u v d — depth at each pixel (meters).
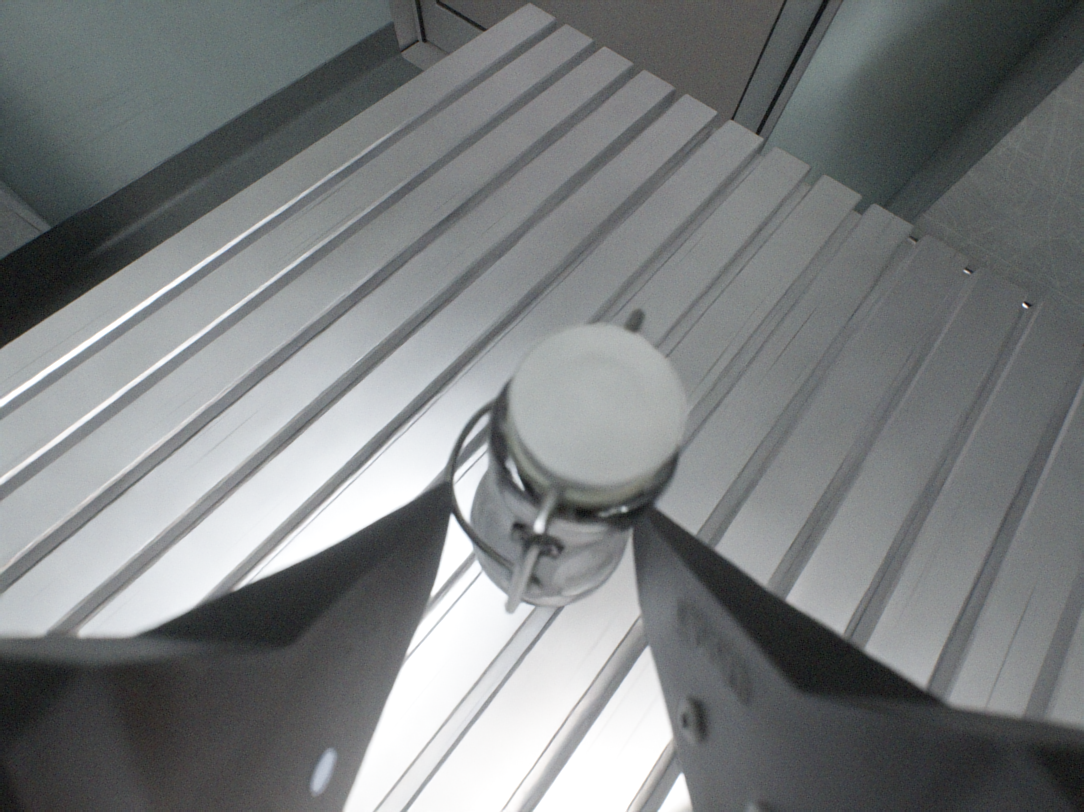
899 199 0.816
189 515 0.237
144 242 1.298
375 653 0.071
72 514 0.232
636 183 0.328
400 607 0.079
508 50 0.373
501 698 0.210
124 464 0.241
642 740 0.207
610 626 0.223
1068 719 0.218
